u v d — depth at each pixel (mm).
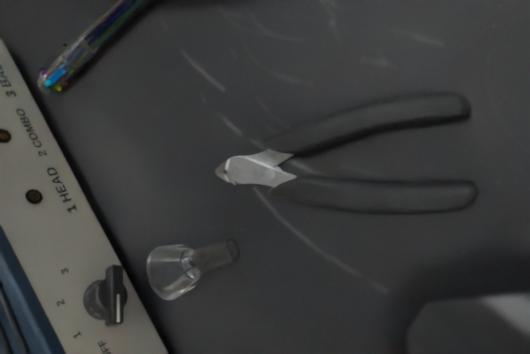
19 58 307
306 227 213
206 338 270
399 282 193
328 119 183
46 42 287
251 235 232
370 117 172
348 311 211
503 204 164
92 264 269
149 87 247
